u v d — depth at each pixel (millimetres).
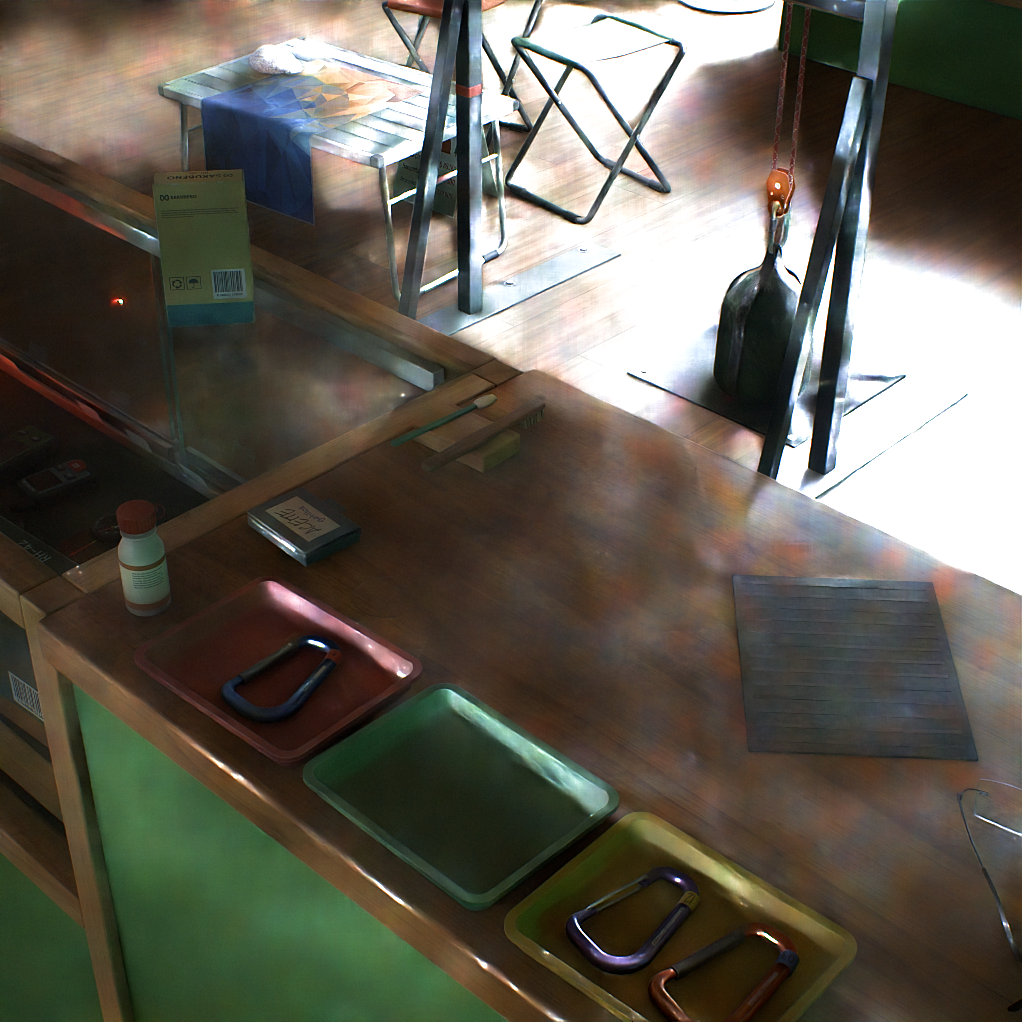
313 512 1419
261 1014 1378
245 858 1273
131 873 1455
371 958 1191
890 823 1135
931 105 4929
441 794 1151
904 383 3521
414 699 1206
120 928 1531
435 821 1129
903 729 1210
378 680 1253
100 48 5302
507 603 1339
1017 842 1120
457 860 1099
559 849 1082
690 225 4185
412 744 1194
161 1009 1544
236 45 5330
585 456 1526
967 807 1148
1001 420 3397
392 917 1091
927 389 3489
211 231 1677
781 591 1350
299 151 3703
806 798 1155
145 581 1299
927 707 1231
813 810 1145
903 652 1286
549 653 1287
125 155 4546
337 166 4488
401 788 1156
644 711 1231
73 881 1567
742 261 4013
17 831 1621
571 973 996
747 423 3365
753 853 1111
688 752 1194
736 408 3415
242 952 1352
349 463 1513
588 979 1017
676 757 1189
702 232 4151
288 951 1288
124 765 1366
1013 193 4382
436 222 4187
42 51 5277
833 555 1399
